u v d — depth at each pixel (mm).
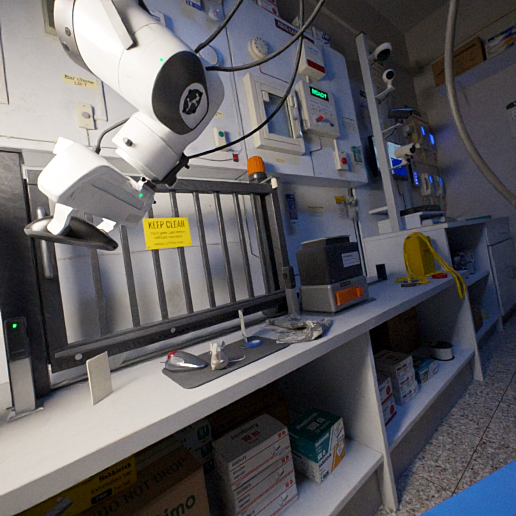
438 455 907
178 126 346
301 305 963
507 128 2273
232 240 1162
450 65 190
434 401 1047
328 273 862
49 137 715
